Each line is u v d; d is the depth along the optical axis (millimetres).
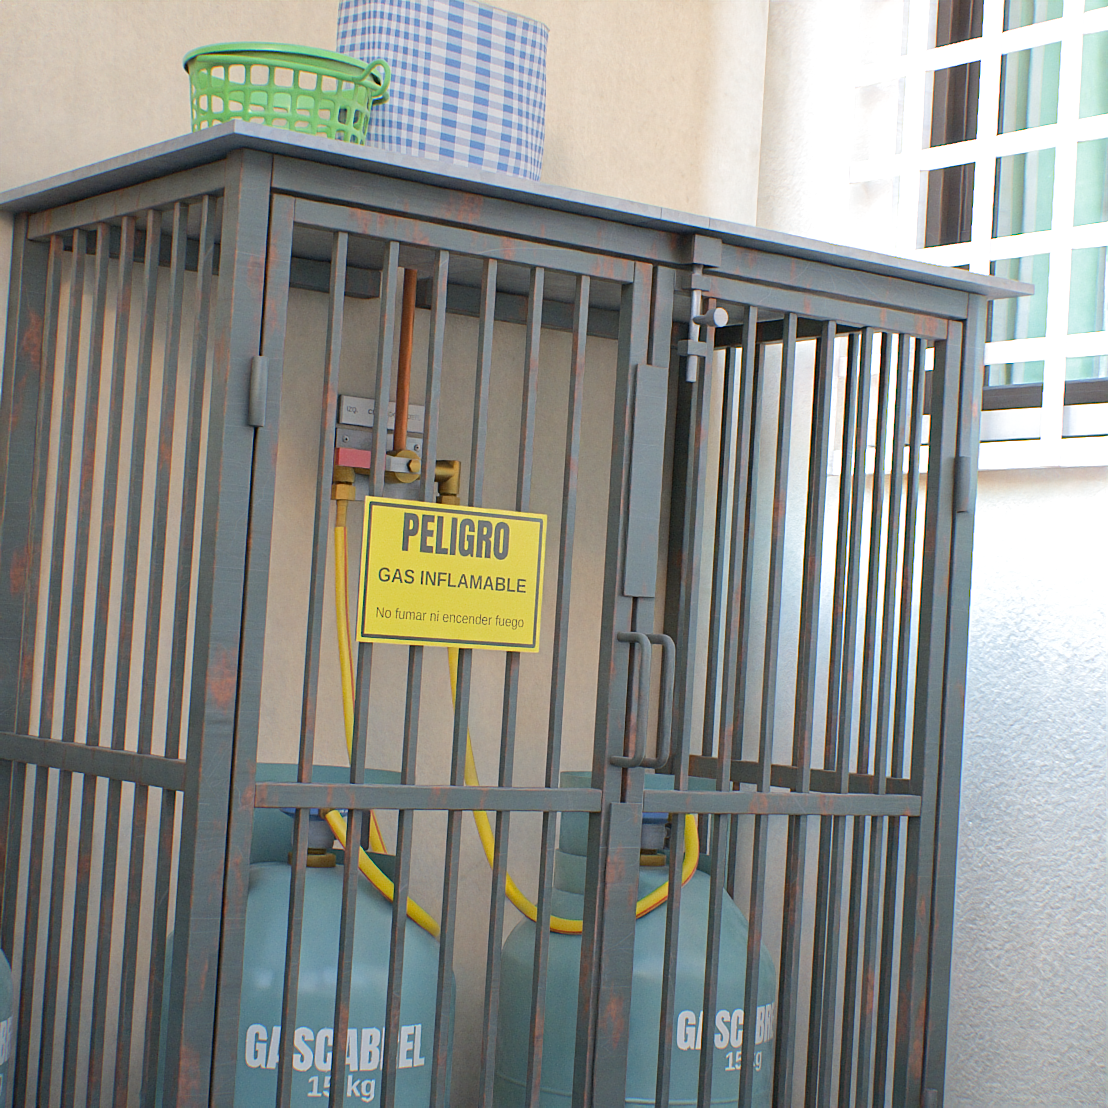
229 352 2013
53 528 2307
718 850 2345
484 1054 2183
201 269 2089
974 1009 2609
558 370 2835
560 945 2458
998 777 2607
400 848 2127
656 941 2439
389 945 2234
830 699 2684
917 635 2726
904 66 2770
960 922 2637
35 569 2345
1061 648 2546
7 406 2398
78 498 2469
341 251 2088
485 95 2527
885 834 2744
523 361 2805
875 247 2834
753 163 3017
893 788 2582
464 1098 2756
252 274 2026
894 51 2833
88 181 2228
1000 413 2622
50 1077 2237
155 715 2521
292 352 2620
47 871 2449
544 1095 2441
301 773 2067
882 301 2465
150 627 2118
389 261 2117
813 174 2936
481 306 2185
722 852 2348
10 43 2424
